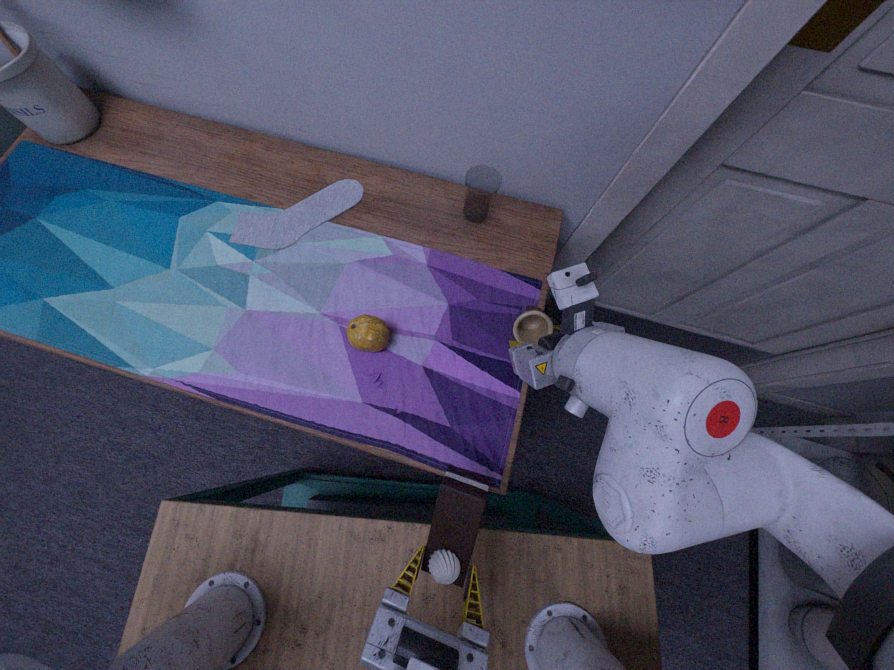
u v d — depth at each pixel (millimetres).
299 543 564
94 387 1339
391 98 617
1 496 1218
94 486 1234
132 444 1279
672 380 223
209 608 465
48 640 1098
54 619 1115
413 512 1004
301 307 644
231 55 629
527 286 667
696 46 429
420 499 1106
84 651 1091
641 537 239
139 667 346
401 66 558
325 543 565
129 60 708
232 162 742
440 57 528
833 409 1269
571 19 440
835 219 677
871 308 882
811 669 1024
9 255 665
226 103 741
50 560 1163
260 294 651
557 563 563
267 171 737
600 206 690
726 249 833
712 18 401
